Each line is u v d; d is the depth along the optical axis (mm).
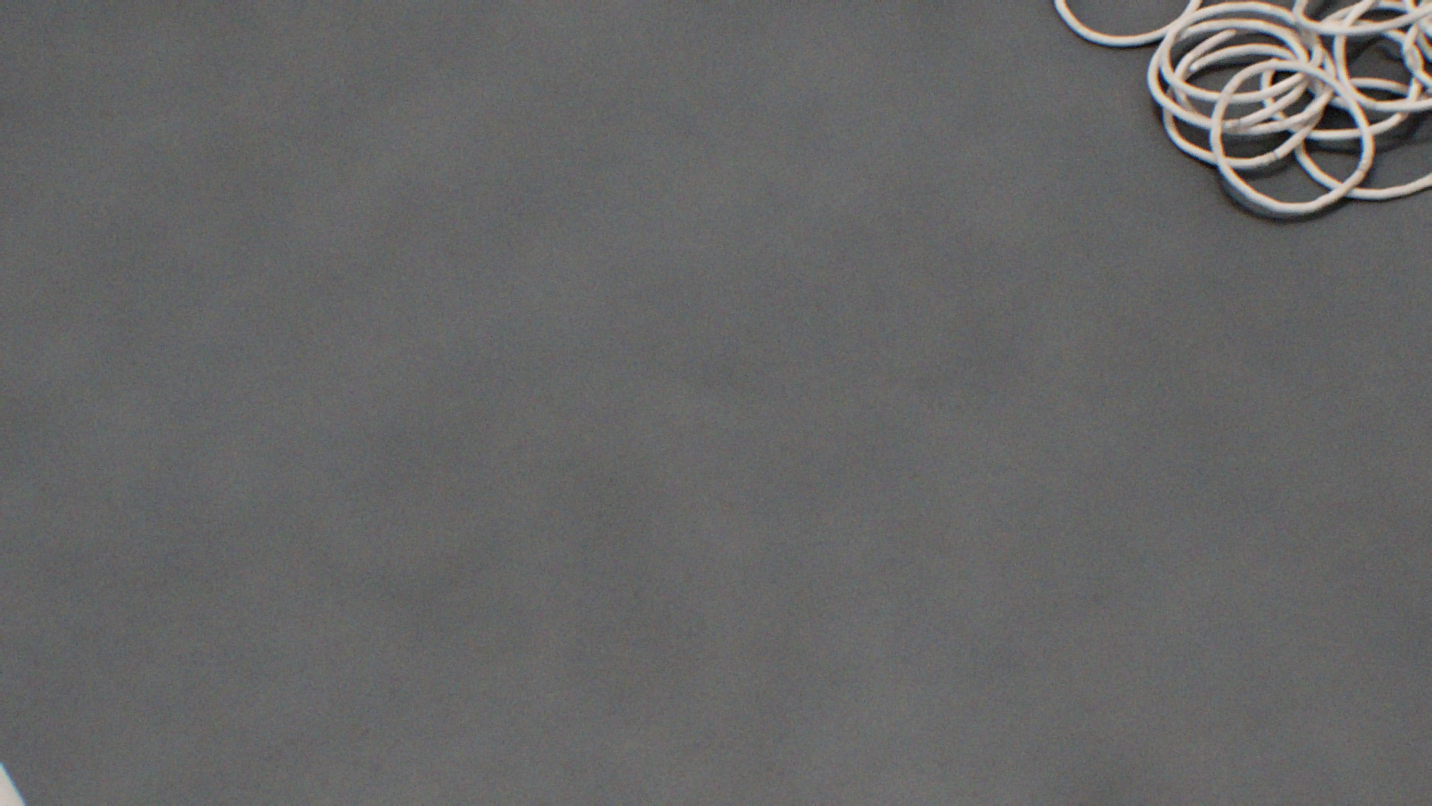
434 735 1658
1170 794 1614
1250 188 1787
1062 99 1844
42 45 1915
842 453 1731
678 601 1690
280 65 1895
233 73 1895
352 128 1867
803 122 1848
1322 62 1826
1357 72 1840
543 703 1664
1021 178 1817
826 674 1662
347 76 1888
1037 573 1684
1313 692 1638
